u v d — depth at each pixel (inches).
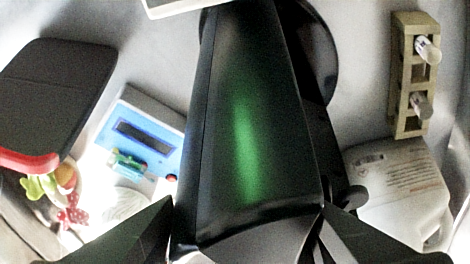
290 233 4.14
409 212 11.72
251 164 4.41
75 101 8.76
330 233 3.90
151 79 12.55
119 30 10.97
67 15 10.24
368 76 12.56
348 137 14.89
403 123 12.57
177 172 14.69
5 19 9.62
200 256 4.06
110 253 3.33
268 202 3.93
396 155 13.83
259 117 5.07
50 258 61.26
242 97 5.52
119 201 16.54
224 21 8.26
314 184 4.15
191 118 6.15
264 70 6.05
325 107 12.83
